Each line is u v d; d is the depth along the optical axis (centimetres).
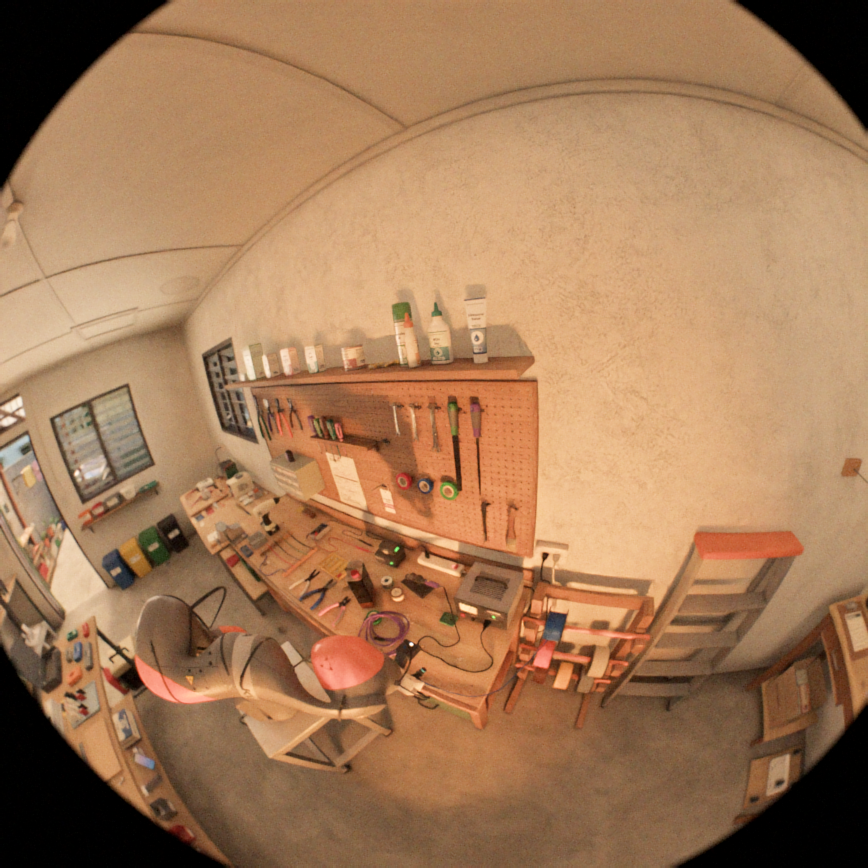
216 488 204.1
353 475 126.7
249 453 202.8
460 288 75.2
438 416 91.6
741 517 54.2
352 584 88.6
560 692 100.6
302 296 106.3
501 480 89.0
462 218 66.8
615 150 41.1
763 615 51.2
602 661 71.7
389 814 34.7
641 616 66.0
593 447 73.4
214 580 183.7
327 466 135.9
